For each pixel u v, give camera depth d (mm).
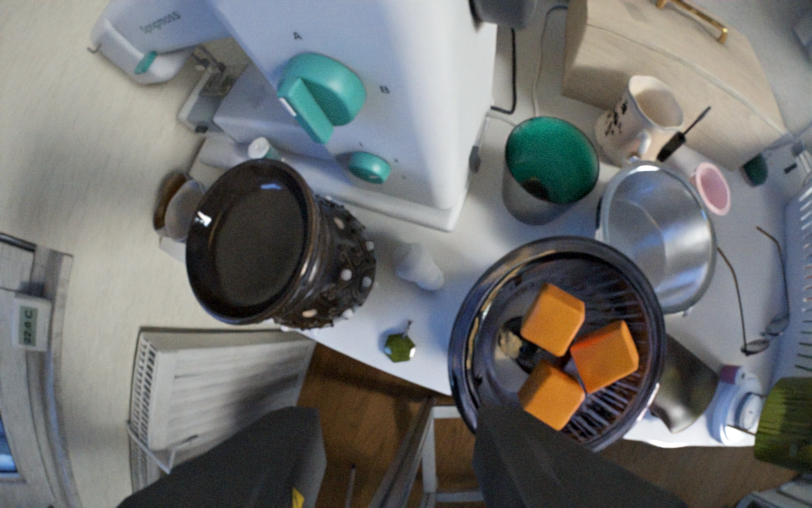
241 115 280
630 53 216
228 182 195
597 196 294
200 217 192
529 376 141
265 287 185
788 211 214
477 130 243
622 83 259
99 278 292
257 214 198
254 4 83
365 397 1004
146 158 335
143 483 301
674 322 248
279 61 120
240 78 298
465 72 136
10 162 105
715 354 226
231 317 166
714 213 237
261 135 296
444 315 293
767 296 218
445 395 967
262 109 276
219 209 201
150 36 141
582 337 135
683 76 199
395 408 980
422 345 289
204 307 169
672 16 193
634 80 222
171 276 445
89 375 268
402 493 359
